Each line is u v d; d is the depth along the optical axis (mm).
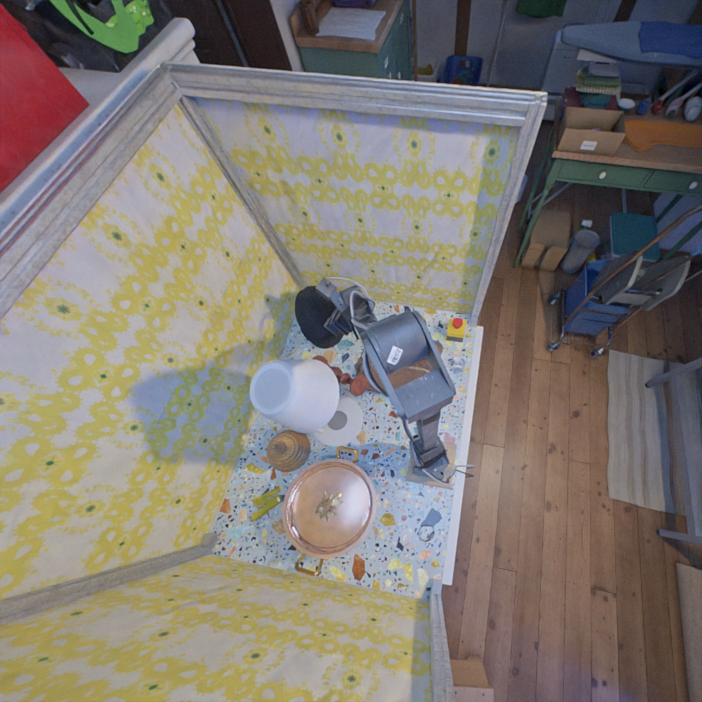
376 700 360
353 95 440
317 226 728
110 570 510
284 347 942
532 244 1800
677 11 2089
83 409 437
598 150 1240
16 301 352
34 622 386
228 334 698
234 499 780
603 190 2252
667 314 1848
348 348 938
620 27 1336
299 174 603
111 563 516
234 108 506
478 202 593
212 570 641
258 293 779
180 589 536
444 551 730
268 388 508
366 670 411
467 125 471
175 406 589
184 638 408
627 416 1608
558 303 1887
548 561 1373
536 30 2298
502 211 577
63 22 430
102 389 457
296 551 734
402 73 1839
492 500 1470
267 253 788
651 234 1771
